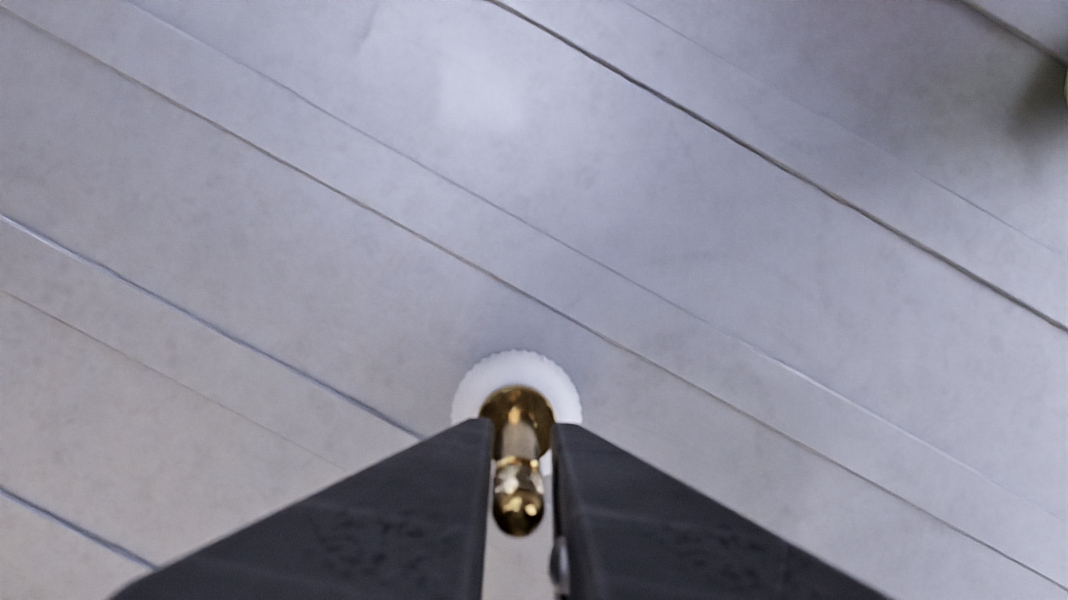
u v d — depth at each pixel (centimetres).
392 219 11.3
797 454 11.9
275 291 11.4
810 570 5.4
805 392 11.7
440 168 11.4
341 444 11.4
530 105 11.5
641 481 7.3
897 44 11.7
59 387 11.2
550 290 11.5
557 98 11.5
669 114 11.6
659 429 11.8
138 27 11.0
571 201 11.6
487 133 11.5
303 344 11.4
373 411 11.5
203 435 11.4
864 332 11.9
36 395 11.2
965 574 12.1
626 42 11.4
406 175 11.3
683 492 7.0
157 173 11.2
